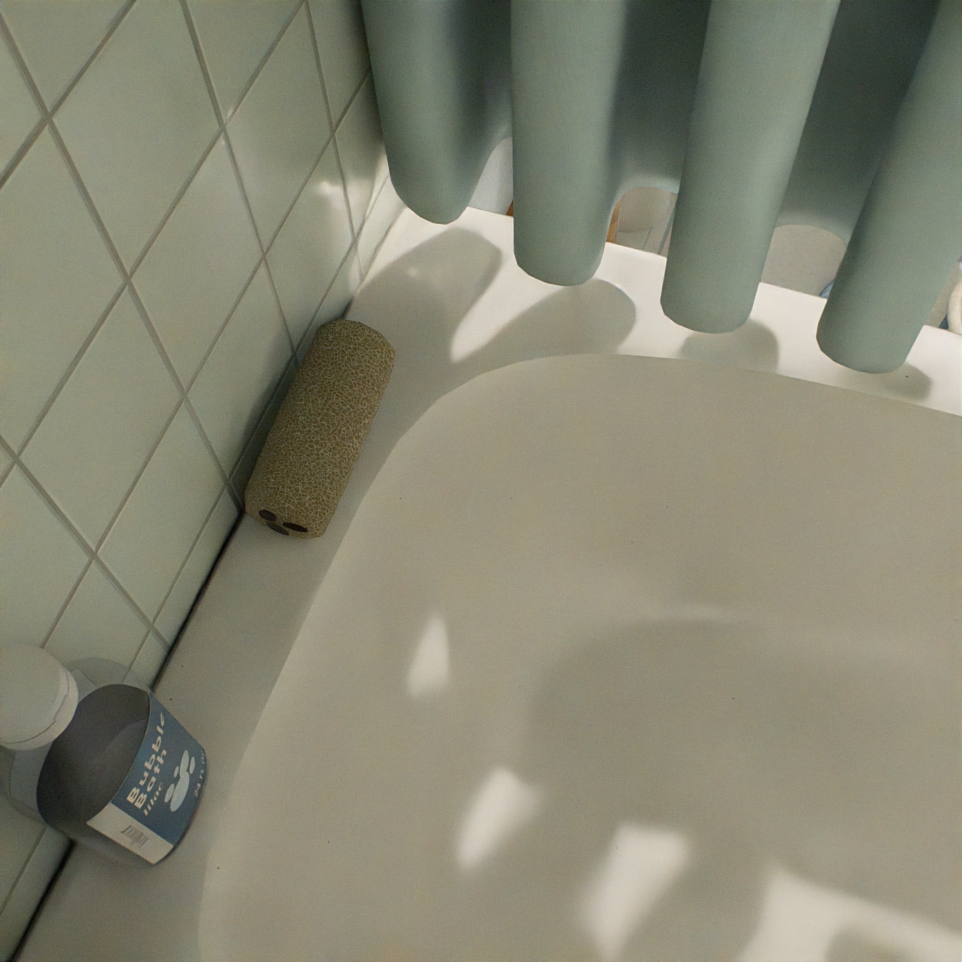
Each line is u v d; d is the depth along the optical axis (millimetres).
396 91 729
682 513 1001
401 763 928
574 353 847
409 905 933
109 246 547
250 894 731
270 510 737
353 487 796
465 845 975
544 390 871
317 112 725
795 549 1003
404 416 822
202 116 593
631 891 969
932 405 816
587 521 1014
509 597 1025
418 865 945
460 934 948
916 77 574
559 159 690
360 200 842
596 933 954
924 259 653
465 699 994
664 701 1042
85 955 659
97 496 606
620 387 873
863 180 757
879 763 1013
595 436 925
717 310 752
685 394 871
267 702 732
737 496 968
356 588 808
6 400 506
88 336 552
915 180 608
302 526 744
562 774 1012
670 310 775
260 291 723
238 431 755
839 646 1055
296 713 762
